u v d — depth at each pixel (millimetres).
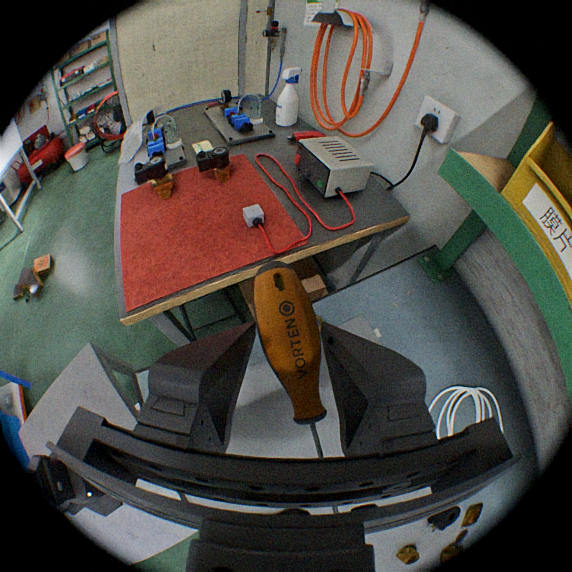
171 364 73
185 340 633
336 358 120
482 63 174
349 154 508
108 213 1561
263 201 525
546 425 213
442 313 421
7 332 932
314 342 126
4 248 1320
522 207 125
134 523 232
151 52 556
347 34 399
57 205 1630
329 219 515
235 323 1219
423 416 60
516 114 187
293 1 420
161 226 473
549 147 115
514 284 315
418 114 383
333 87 603
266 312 128
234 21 577
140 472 58
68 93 1423
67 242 1399
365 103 536
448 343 389
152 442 53
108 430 52
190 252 444
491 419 52
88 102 1808
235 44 708
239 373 113
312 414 116
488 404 319
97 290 1230
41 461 149
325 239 485
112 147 2164
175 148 621
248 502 58
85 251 1367
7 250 1311
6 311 1010
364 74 400
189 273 421
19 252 1313
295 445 296
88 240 1418
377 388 66
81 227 1481
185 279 415
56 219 1528
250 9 531
